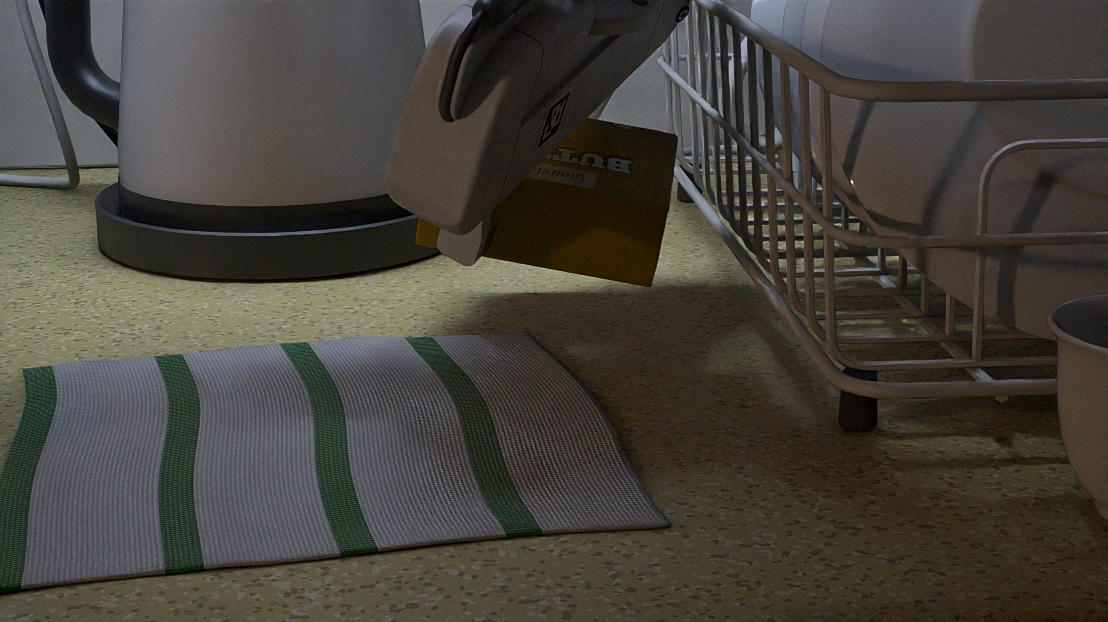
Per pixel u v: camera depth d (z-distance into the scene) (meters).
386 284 0.770
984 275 0.585
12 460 0.562
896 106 0.604
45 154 1.008
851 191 0.633
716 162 0.778
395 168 0.605
